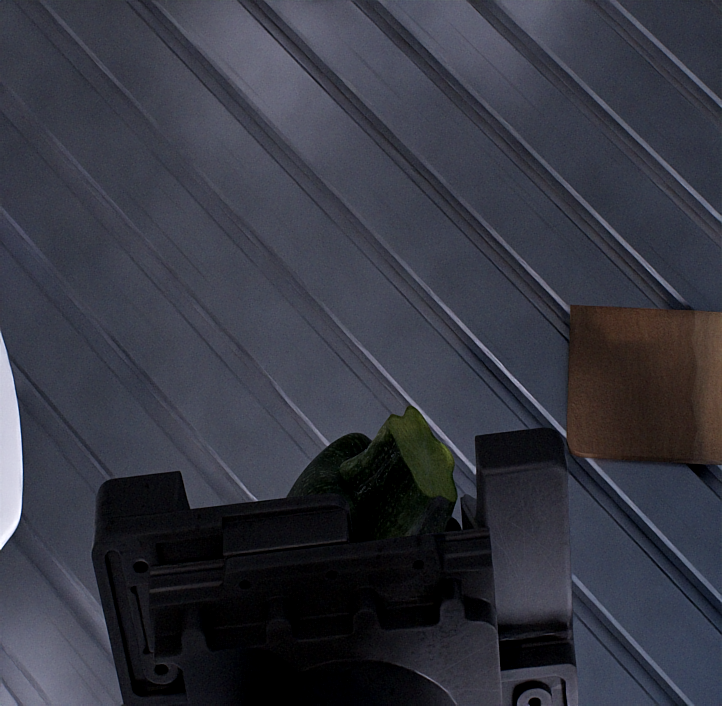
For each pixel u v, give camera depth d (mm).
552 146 1000
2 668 939
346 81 1021
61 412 968
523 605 525
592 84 1011
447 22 1028
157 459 956
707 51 1013
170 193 1005
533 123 1005
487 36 1024
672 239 979
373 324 973
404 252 985
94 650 926
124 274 991
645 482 937
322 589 491
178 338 977
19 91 1030
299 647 494
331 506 496
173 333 978
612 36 1019
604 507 947
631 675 907
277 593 491
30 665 925
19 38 1041
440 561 489
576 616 918
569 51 1018
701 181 988
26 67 1035
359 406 959
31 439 964
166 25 1049
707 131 998
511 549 513
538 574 518
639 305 968
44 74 1033
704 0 1037
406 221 991
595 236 995
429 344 968
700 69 1010
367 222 992
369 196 997
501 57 1019
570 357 956
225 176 1006
